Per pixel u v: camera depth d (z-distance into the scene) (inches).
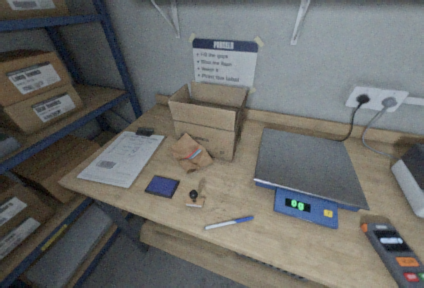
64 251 40.41
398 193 21.58
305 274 15.41
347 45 23.39
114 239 48.73
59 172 31.35
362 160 26.05
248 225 18.55
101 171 24.26
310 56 25.56
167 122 34.33
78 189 22.18
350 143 29.15
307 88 28.53
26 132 26.23
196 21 27.53
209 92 26.69
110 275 42.34
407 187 20.83
